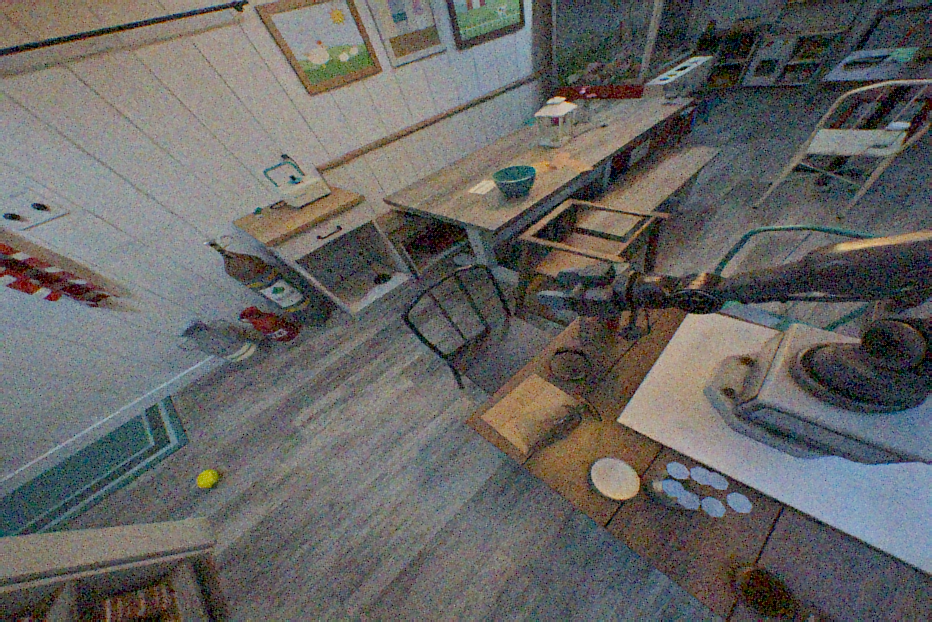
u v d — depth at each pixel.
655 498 0.514
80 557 0.895
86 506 1.443
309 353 1.878
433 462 1.298
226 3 1.169
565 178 1.430
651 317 0.808
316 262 1.984
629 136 1.624
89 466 1.595
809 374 0.454
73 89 1.054
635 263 1.901
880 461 0.435
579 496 0.564
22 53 0.959
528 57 2.214
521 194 1.352
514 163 1.655
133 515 1.377
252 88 1.348
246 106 1.368
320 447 1.438
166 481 1.462
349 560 1.114
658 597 0.911
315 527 1.209
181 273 1.557
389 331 1.883
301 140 1.578
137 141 1.215
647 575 0.947
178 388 1.859
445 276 0.953
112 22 1.032
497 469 1.233
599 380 0.714
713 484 0.417
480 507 1.153
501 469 1.231
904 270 0.224
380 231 1.713
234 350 1.740
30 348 1.344
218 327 1.830
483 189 1.503
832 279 0.252
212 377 1.888
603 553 1.001
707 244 1.900
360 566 1.095
